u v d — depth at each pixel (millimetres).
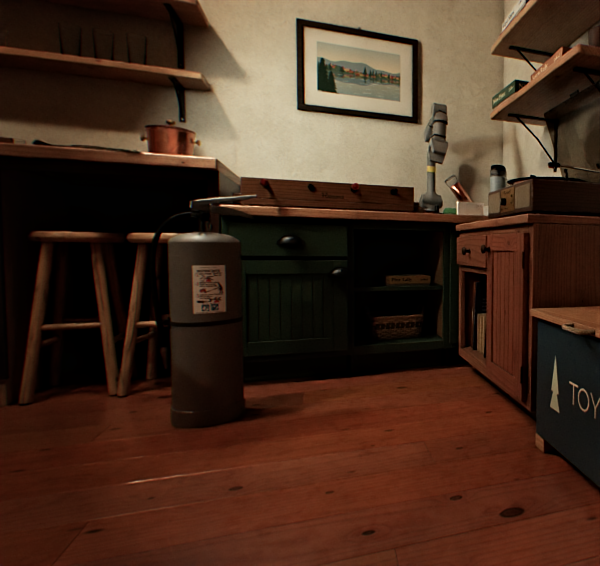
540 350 1377
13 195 1743
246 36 2381
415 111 2696
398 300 2718
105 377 2080
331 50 2523
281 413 1660
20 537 945
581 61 1538
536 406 1407
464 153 2840
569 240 1492
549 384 1324
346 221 2084
